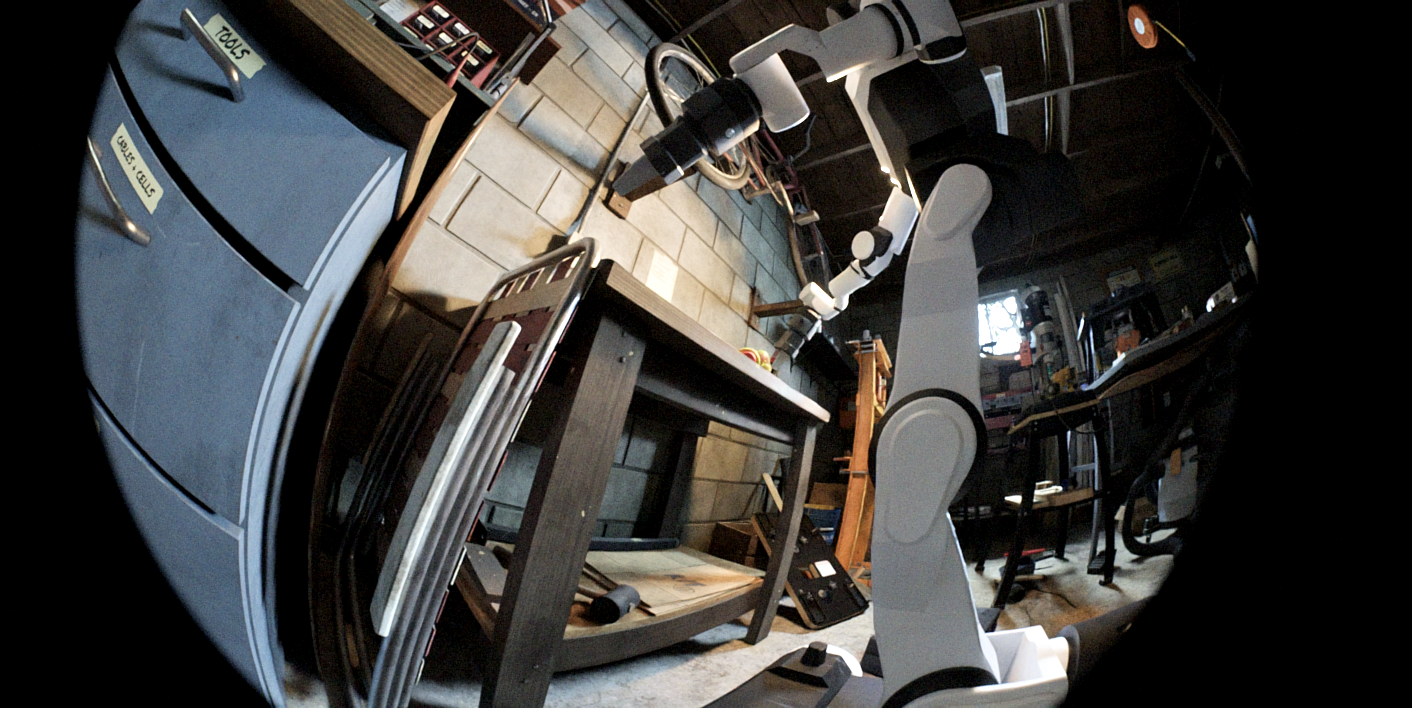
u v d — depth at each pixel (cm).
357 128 18.3
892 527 21.4
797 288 238.3
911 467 23.8
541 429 84.5
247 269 10.0
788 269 231.9
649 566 66.1
